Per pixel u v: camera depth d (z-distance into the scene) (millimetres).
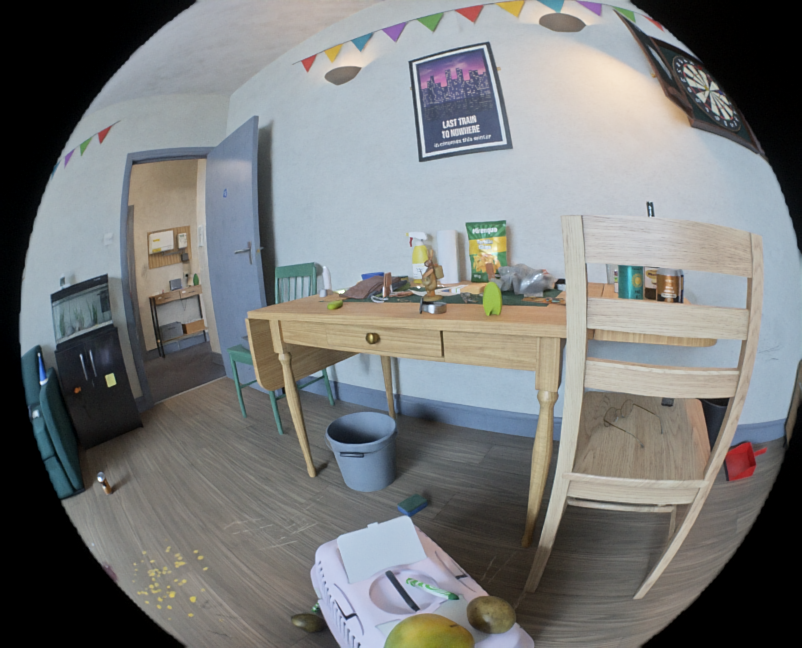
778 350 723
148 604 369
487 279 1415
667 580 490
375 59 1509
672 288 585
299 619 577
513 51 1136
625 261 448
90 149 1144
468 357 861
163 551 746
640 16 540
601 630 434
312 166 1926
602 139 1091
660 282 608
